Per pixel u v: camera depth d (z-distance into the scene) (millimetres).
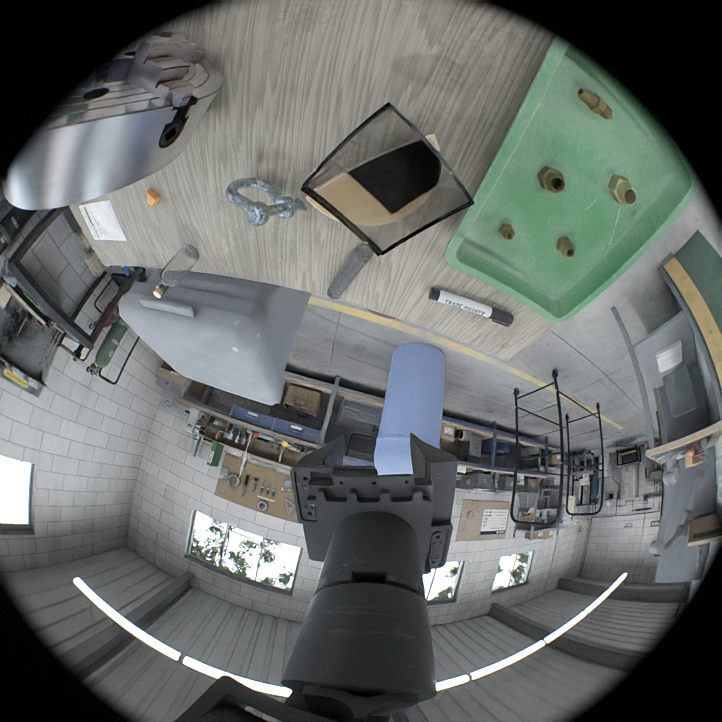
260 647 1206
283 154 149
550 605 1756
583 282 163
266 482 2635
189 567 1937
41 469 602
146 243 261
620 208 66
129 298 377
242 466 2576
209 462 2353
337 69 61
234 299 428
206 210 214
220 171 162
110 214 178
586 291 161
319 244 259
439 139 113
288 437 2198
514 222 157
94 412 1423
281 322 628
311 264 293
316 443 2254
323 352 2173
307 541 159
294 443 2300
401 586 71
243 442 2615
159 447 2473
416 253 241
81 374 1190
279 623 1783
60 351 874
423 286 286
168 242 264
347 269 267
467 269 205
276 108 98
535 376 1616
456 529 2778
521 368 1588
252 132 121
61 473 868
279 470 2586
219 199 199
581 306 175
